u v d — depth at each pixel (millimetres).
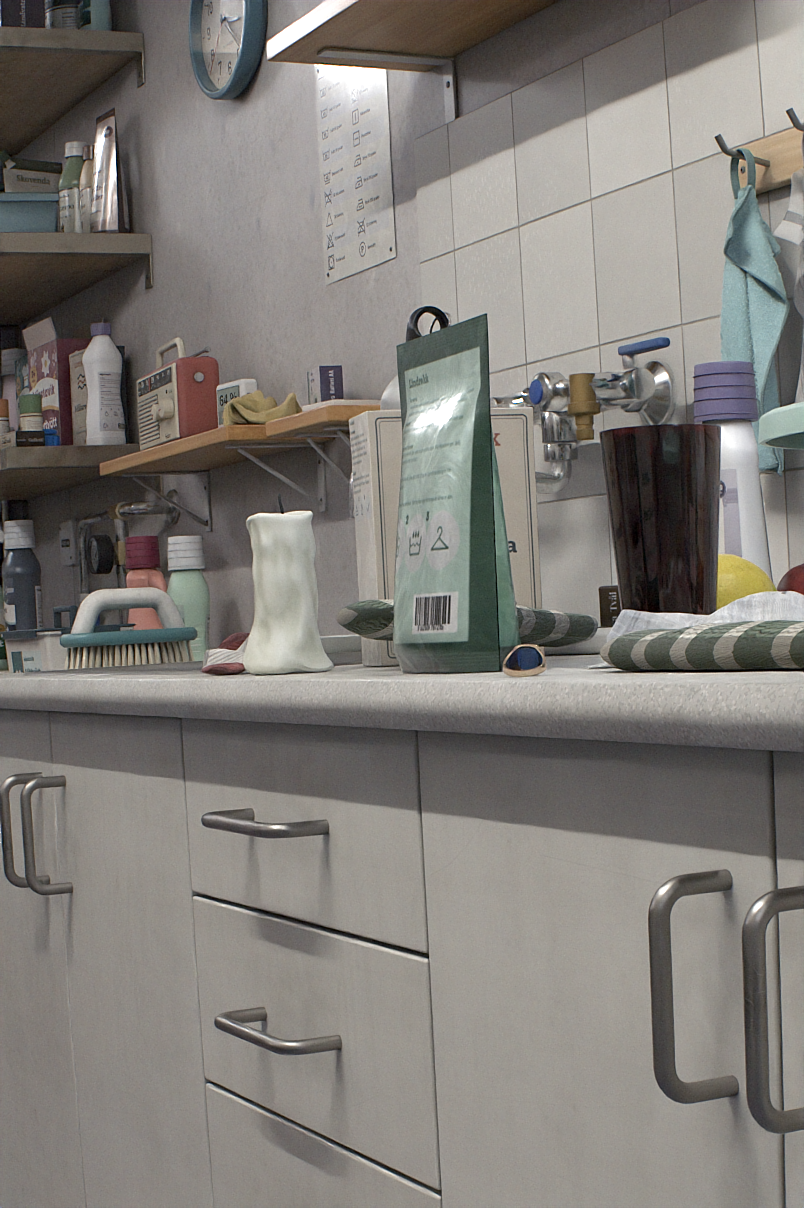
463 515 1239
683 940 997
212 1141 1611
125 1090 1797
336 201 2623
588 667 1250
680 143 1926
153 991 1703
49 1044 2000
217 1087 1596
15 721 2004
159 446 2843
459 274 2338
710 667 1051
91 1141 1905
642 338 2020
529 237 2192
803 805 902
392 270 2504
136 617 3029
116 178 3296
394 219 2487
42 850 1958
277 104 2767
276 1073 1478
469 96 2294
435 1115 1257
